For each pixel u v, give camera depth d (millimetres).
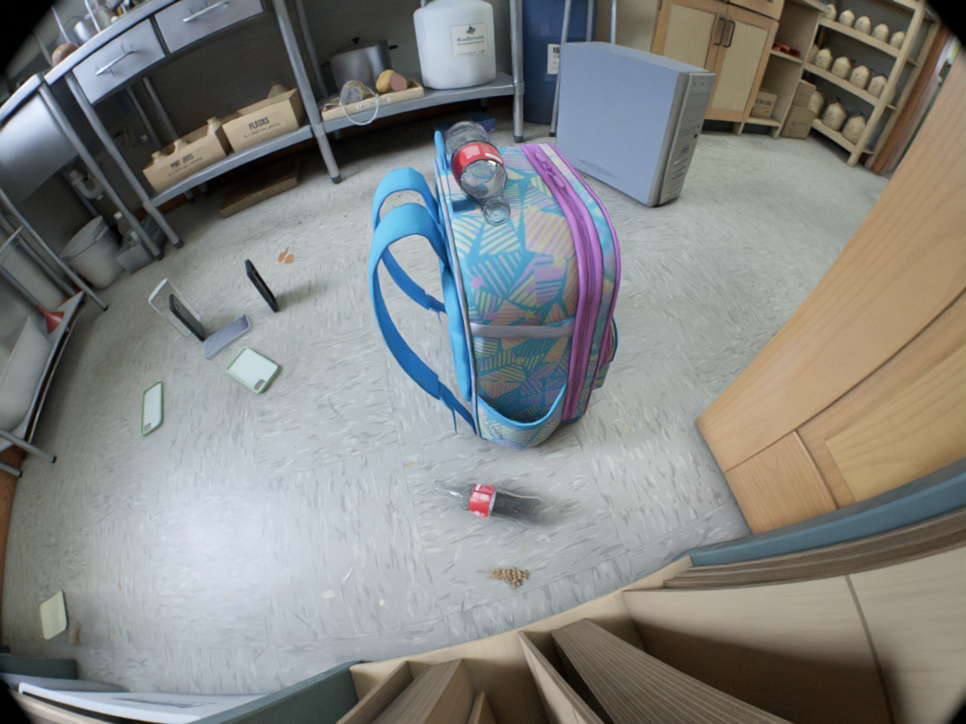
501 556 514
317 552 521
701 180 1094
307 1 862
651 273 821
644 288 793
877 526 154
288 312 817
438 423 640
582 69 808
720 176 1122
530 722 334
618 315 752
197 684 373
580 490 562
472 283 307
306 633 447
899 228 177
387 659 430
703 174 1122
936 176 125
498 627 456
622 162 940
